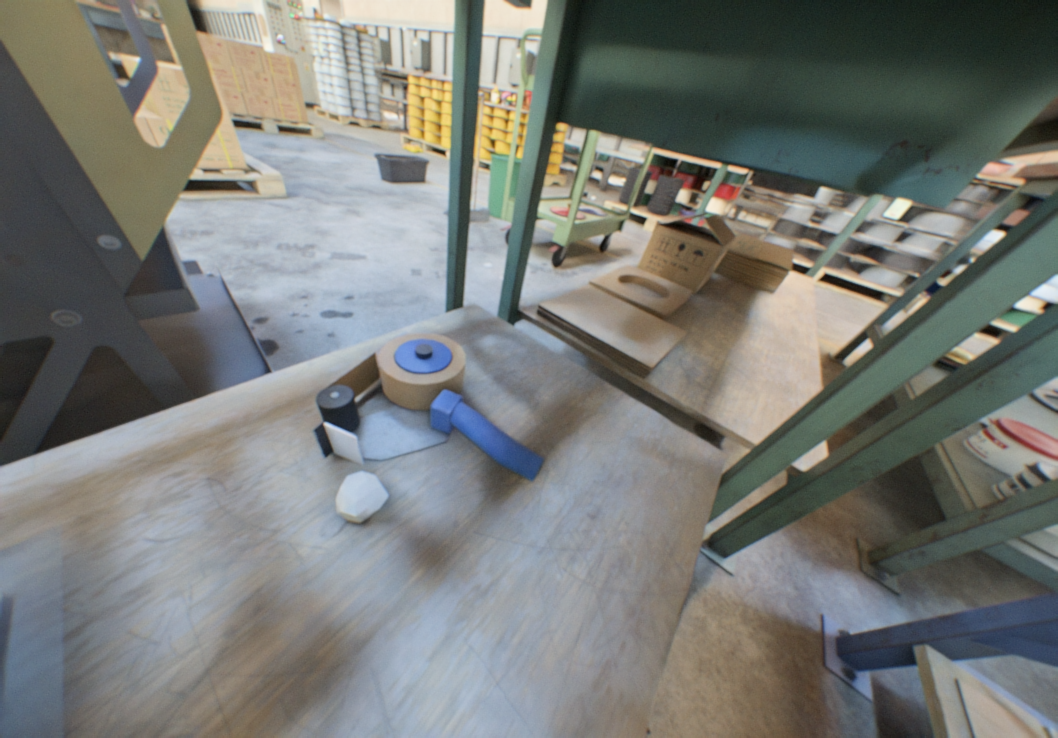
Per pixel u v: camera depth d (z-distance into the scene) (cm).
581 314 75.4
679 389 63.5
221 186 188.9
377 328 106.1
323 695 20.1
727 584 61.6
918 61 30.0
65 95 27.7
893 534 78.4
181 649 20.5
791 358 84.6
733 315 101.9
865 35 31.2
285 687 20.0
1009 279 20.7
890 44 30.5
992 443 71.1
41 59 26.1
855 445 44.0
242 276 115.9
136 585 22.5
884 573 67.3
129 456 29.2
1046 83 26.7
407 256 158.1
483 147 424.0
